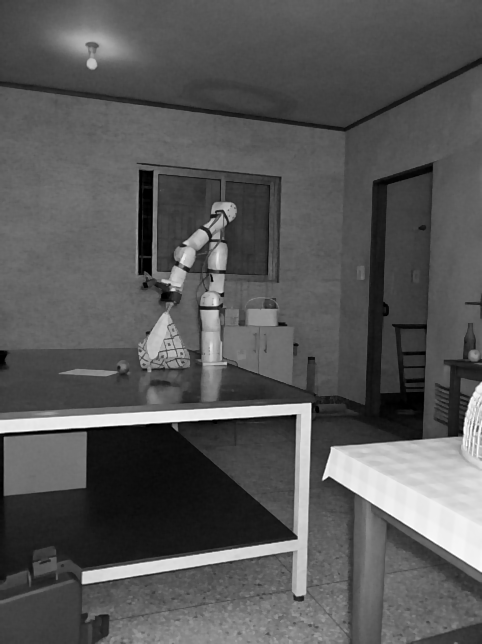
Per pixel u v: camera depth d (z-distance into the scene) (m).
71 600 1.224
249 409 1.875
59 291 4.601
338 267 5.443
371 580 1.093
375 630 1.104
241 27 3.389
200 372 2.467
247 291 5.145
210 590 2.047
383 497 0.965
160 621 1.848
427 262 5.782
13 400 1.762
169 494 2.345
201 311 2.723
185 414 1.797
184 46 3.668
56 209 4.560
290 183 5.229
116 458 2.831
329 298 5.429
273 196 5.281
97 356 2.976
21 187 4.464
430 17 3.217
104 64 3.990
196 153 4.918
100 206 4.673
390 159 4.710
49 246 4.557
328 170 5.351
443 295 3.918
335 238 5.415
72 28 3.450
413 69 3.958
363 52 3.700
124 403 1.753
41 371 2.392
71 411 1.661
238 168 5.053
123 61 3.930
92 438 3.202
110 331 4.755
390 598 2.020
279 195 5.244
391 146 4.698
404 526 0.984
